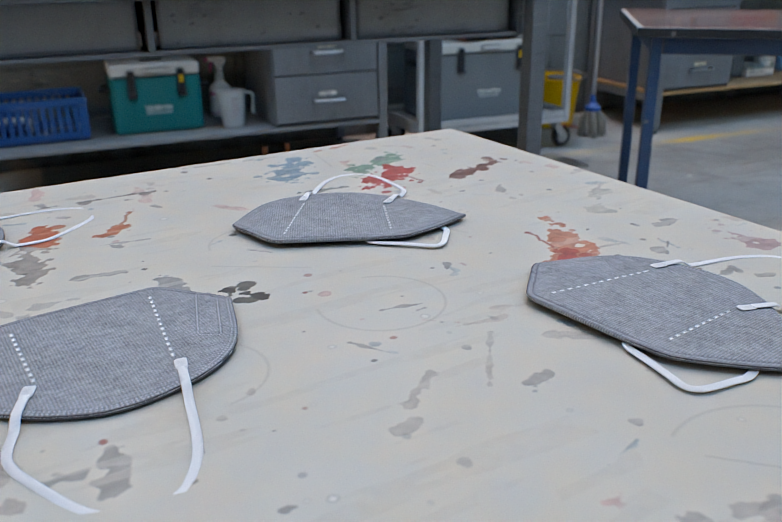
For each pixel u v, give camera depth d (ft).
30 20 4.296
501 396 1.041
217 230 1.684
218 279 1.429
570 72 11.901
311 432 0.968
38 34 4.336
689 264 1.457
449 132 2.577
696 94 16.019
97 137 10.201
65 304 1.333
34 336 1.180
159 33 4.587
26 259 1.534
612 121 14.212
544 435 0.956
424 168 2.149
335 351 1.165
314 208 1.765
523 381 1.077
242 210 1.814
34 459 0.920
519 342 1.185
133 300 1.297
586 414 0.998
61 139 9.940
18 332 1.193
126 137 10.176
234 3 4.698
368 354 1.155
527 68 5.445
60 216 1.788
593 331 1.216
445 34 5.267
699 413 0.996
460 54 11.326
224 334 1.186
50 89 10.533
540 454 0.920
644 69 13.310
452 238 1.620
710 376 1.083
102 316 1.241
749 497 0.841
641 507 0.829
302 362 1.134
